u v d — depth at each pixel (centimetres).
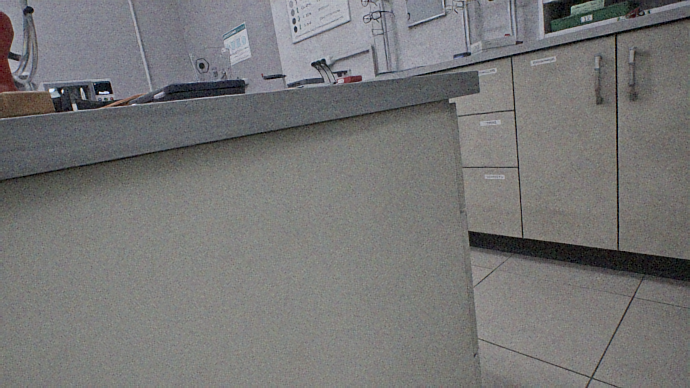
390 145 39.4
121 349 23.3
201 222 26.3
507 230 161.0
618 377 91.5
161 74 408.4
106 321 22.7
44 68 341.2
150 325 24.3
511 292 136.7
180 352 25.7
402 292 41.9
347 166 35.4
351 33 243.4
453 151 47.6
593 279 136.4
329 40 258.9
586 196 135.9
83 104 81.2
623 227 130.0
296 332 32.3
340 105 31.8
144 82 397.5
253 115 26.4
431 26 202.3
